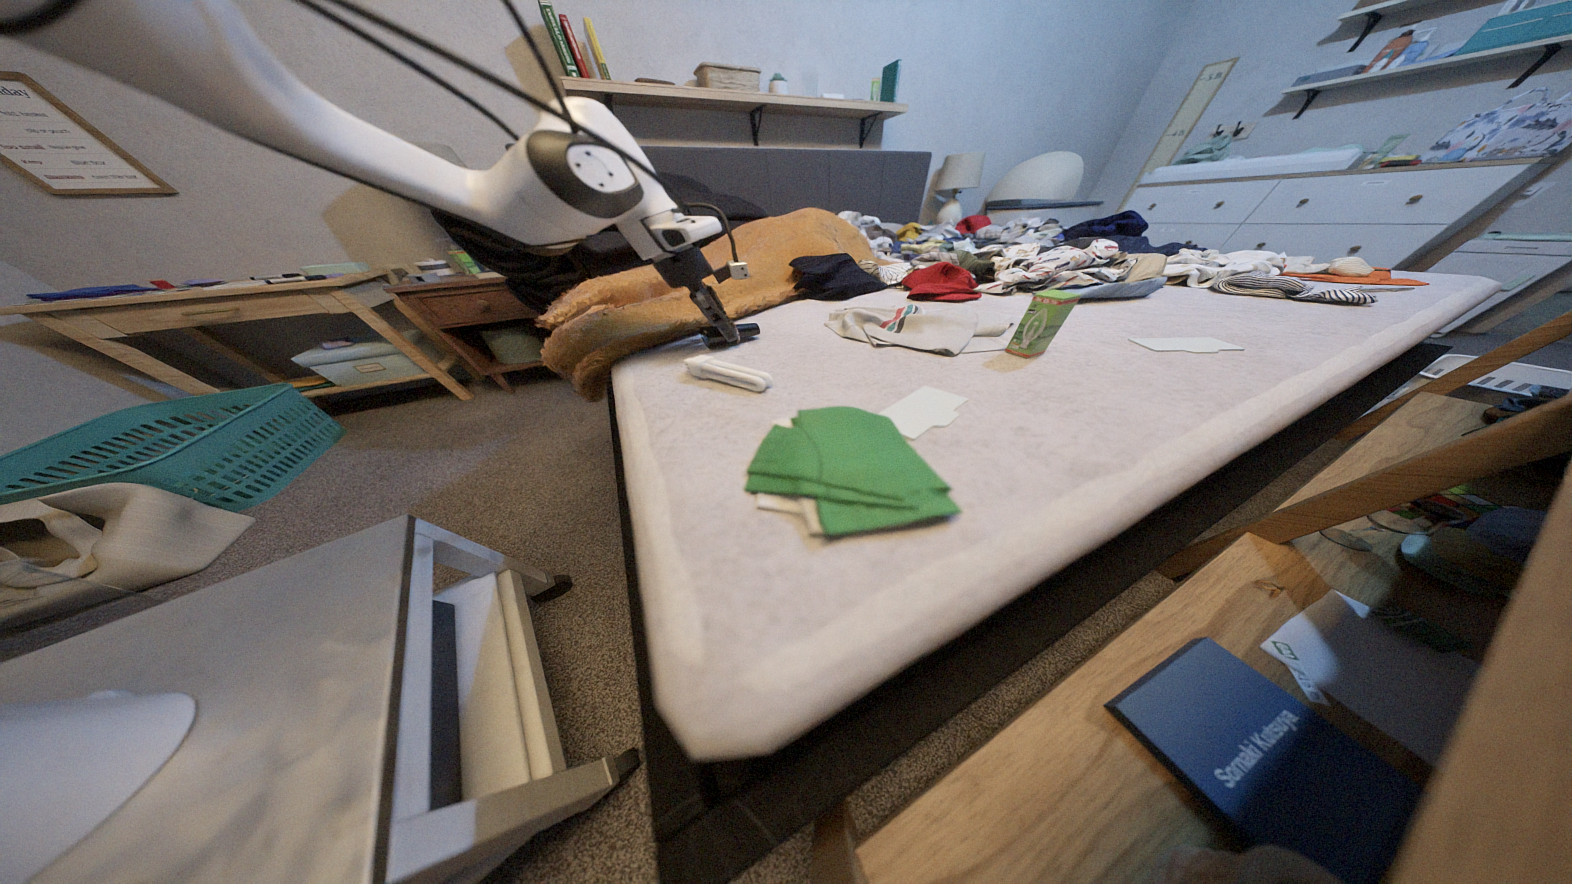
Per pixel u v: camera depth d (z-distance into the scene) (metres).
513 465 1.068
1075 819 0.291
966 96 1.762
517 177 0.297
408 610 0.338
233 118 0.203
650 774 0.257
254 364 1.295
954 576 0.201
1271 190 1.702
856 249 1.056
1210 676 0.356
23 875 0.195
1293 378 0.386
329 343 1.235
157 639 0.313
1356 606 0.426
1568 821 0.076
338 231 1.194
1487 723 0.101
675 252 0.420
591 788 0.376
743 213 1.228
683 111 1.351
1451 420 0.749
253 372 1.357
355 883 0.191
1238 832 0.275
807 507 0.232
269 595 0.346
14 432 0.867
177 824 0.213
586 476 1.007
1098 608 0.348
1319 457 0.943
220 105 0.192
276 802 0.219
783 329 0.625
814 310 0.732
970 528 0.225
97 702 0.249
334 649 0.299
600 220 0.339
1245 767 0.299
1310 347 0.453
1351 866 0.254
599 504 0.905
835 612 0.183
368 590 0.346
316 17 0.917
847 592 0.191
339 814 0.214
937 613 0.189
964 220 1.472
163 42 0.160
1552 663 0.107
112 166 0.939
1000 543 0.218
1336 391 0.397
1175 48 2.040
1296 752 0.306
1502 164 1.259
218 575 0.764
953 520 0.231
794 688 0.161
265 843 0.205
